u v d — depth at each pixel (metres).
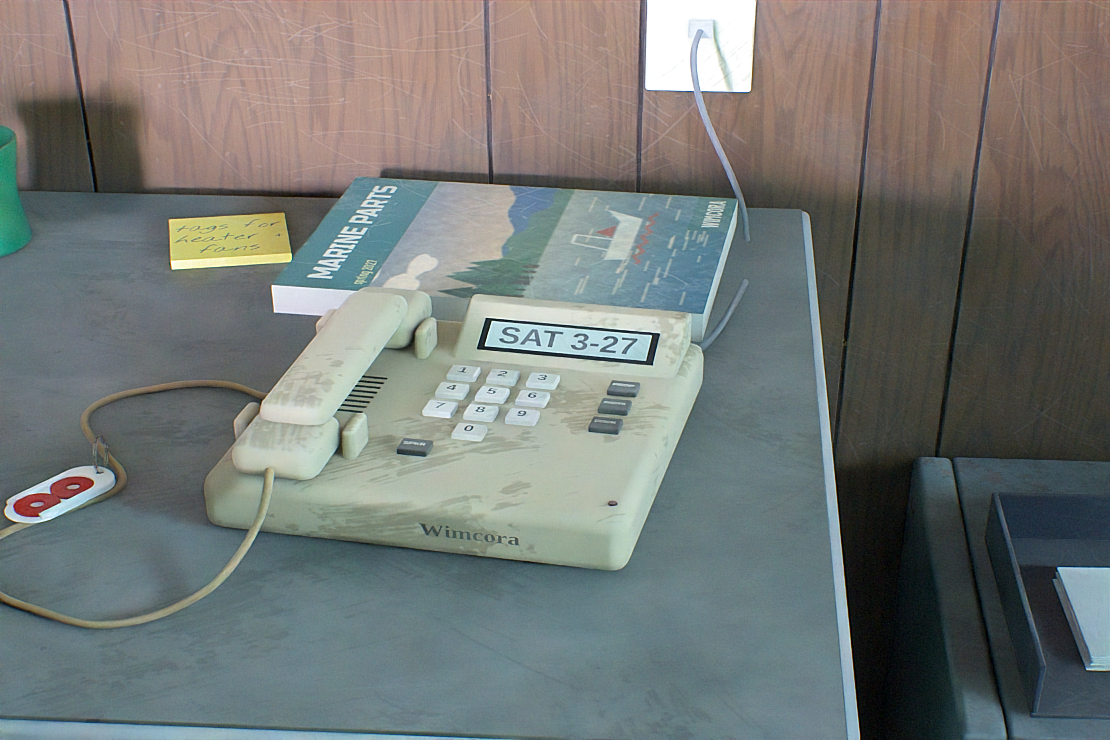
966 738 1.212
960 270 1.455
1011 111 1.374
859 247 1.446
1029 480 1.490
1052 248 1.435
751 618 0.944
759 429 1.114
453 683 0.897
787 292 1.281
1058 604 1.333
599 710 0.879
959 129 1.385
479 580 0.974
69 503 1.028
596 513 0.960
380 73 1.390
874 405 1.526
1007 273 1.450
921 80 1.365
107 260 1.329
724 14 1.342
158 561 0.990
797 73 1.369
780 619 0.943
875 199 1.422
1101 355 1.486
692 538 1.009
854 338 1.492
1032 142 1.387
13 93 1.419
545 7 1.353
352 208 1.358
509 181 1.433
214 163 1.441
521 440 1.026
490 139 1.418
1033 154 1.393
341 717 0.874
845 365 1.507
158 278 1.303
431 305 1.232
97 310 1.258
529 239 1.309
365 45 1.378
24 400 1.147
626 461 1.006
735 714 0.876
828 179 1.415
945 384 1.514
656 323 1.109
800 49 1.358
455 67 1.383
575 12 1.353
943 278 1.456
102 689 0.893
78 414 1.131
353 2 1.360
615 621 0.942
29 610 0.947
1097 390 1.504
